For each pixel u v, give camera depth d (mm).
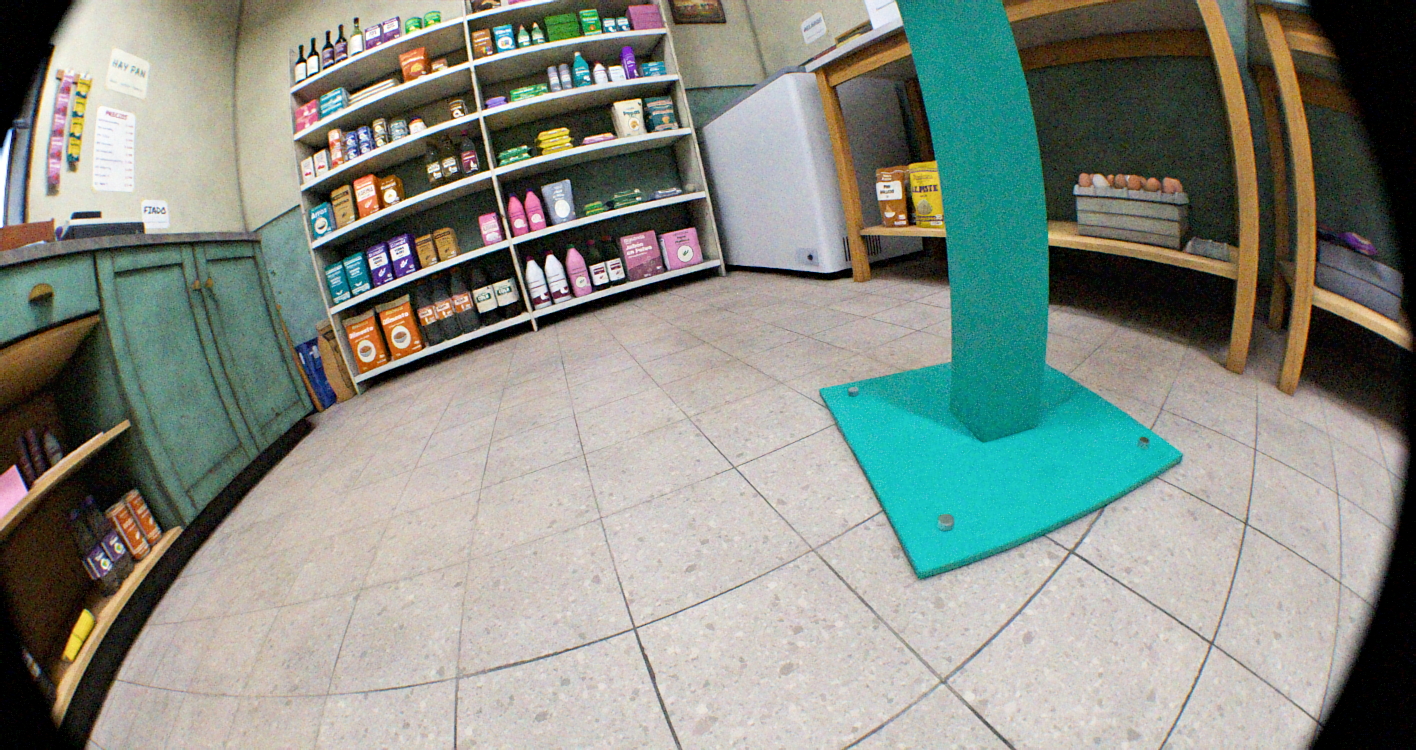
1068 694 166
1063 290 959
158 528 426
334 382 1708
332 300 1638
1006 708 186
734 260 2328
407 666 324
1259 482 164
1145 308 692
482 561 492
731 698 275
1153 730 89
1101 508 305
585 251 2308
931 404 591
